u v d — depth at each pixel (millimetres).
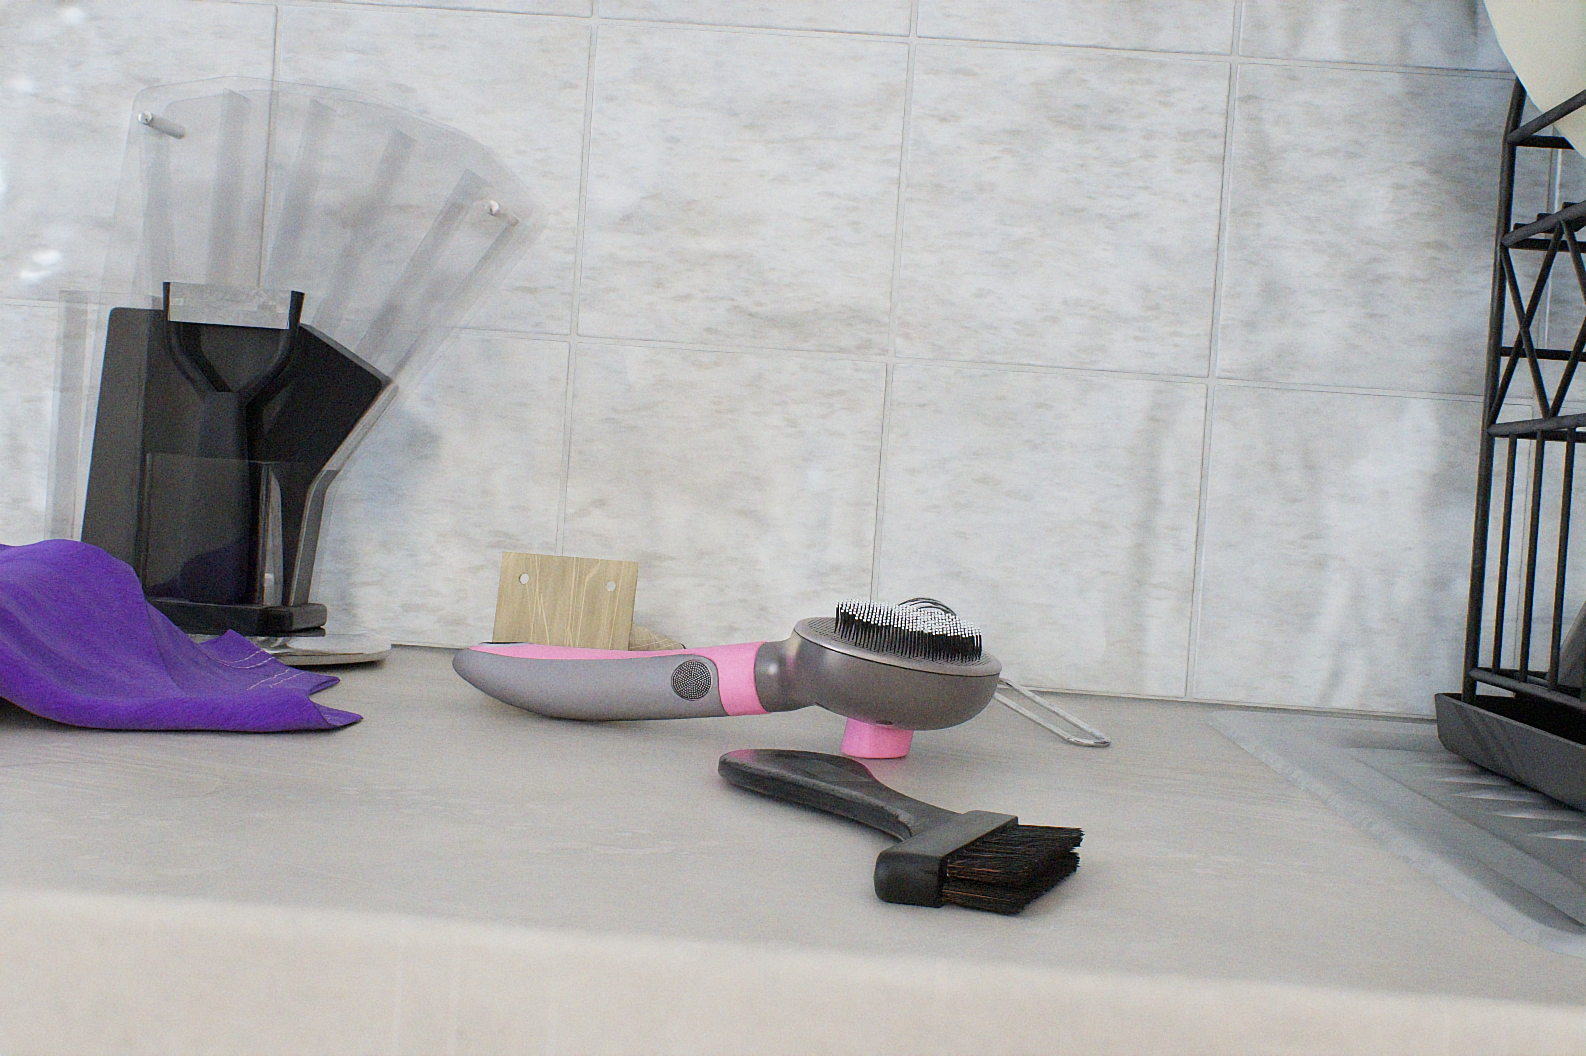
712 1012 410
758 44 1003
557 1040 412
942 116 1000
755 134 1004
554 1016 412
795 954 412
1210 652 998
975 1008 408
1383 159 991
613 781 619
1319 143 992
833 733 782
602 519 1009
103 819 499
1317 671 996
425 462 1012
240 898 421
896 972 410
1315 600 995
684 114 1005
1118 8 996
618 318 1008
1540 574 990
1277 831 611
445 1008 412
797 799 587
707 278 1006
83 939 415
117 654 723
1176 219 996
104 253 1018
